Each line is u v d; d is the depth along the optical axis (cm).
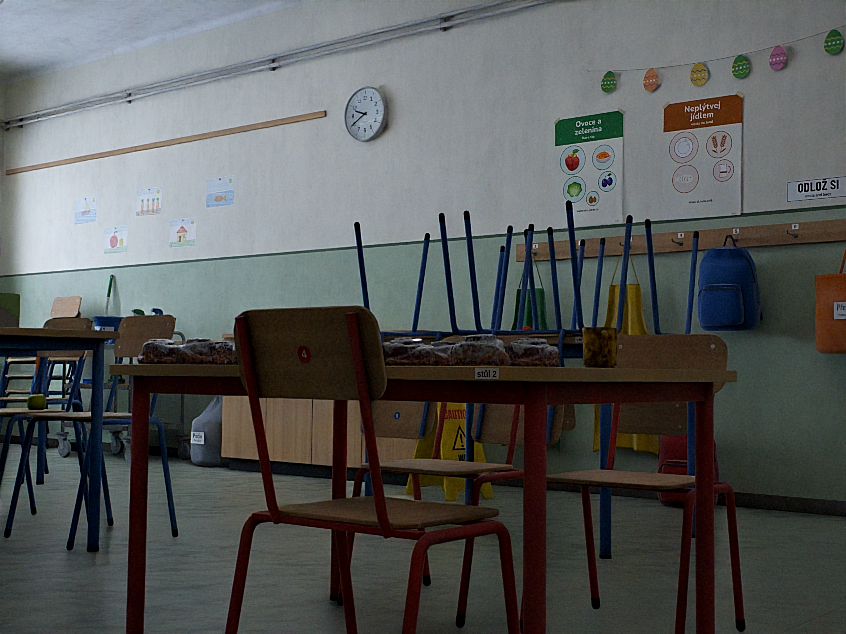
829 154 526.2
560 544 418.3
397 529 186.4
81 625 279.5
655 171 582.1
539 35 631.5
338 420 313.5
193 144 817.8
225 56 799.7
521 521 481.7
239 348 200.0
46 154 936.5
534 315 465.5
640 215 586.4
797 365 531.0
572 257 386.8
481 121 654.3
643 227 585.0
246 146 781.7
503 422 399.0
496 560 380.9
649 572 361.8
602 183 601.2
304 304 739.1
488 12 648.2
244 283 776.8
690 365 290.2
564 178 616.3
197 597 314.4
